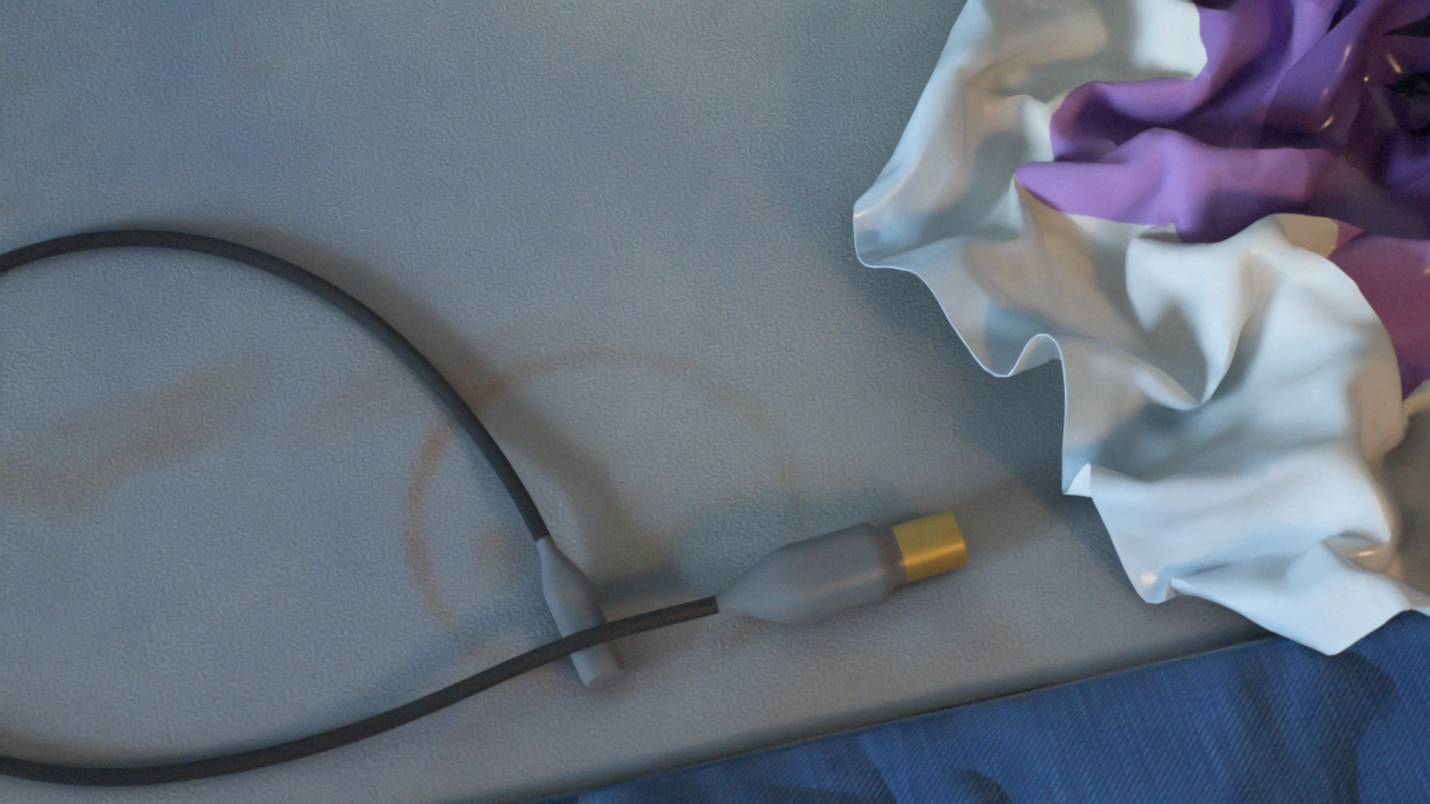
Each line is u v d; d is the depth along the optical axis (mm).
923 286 762
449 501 737
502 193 775
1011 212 753
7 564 731
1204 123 781
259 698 715
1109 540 731
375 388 751
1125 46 789
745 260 766
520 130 784
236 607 726
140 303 763
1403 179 765
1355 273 745
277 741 710
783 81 789
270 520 736
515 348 756
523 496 730
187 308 762
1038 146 771
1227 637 719
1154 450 737
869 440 743
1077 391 724
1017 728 701
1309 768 693
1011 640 719
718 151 780
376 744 710
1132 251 744
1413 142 771
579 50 794
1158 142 750
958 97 761
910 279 763
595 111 786
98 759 709
